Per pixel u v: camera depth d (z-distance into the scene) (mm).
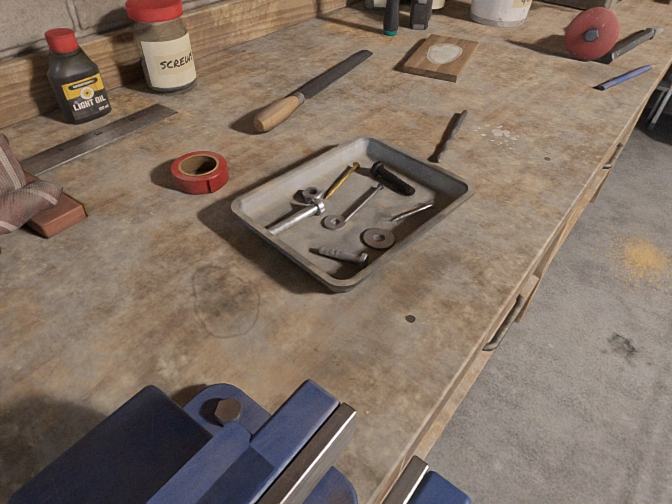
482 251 433
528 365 1388
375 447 295
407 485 160
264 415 294
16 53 572
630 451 1203
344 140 578
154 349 345
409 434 301
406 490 159
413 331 363
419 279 405
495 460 1178
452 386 335
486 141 585
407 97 674
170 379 327
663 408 1295
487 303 386
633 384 1349
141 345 347
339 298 386
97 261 411
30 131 576
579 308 1559
